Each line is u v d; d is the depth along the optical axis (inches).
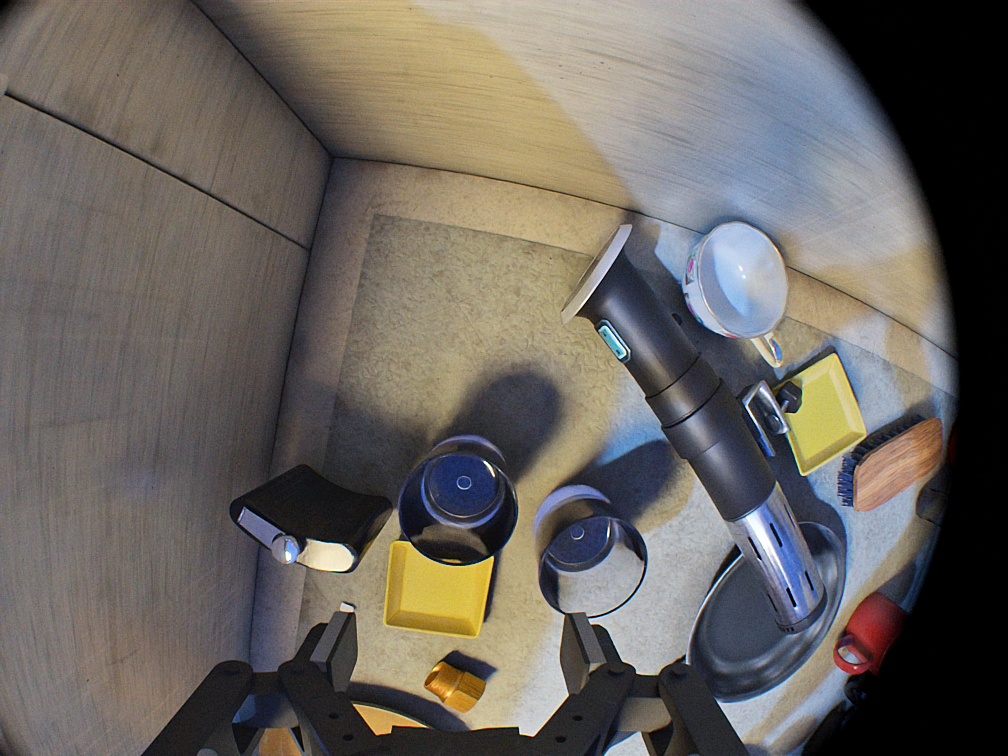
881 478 12.34
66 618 7.57
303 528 13.07
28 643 6.33
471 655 16.98
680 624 15.64
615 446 15.85
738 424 12.31
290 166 13.92
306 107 12.71
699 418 12.35
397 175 16.58
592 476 16.02
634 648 15.97
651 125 9.32
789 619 11.64
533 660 16.62
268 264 14.34
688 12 5.05
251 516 12.71
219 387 13.10
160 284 9.52
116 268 8.01
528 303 16.09
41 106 4.94
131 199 7.85
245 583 17.26
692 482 15.43
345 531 13.40
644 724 4.22
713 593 14.13
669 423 13.22
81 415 7.84
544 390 16.15
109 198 7.25
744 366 14.91
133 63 6.42
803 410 14.03
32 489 6.67
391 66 9.71
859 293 13.11
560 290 15.90
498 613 16.74
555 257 15.86
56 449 7.24
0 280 5.32
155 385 10.13
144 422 9.94
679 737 3.40
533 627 16.56
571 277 15.82
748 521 12.12
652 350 12.86
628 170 12.26
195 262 10.61
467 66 9.12
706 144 9.10
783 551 11.60
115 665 9.26
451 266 16.42
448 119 12.15
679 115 8.39
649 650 15.87
